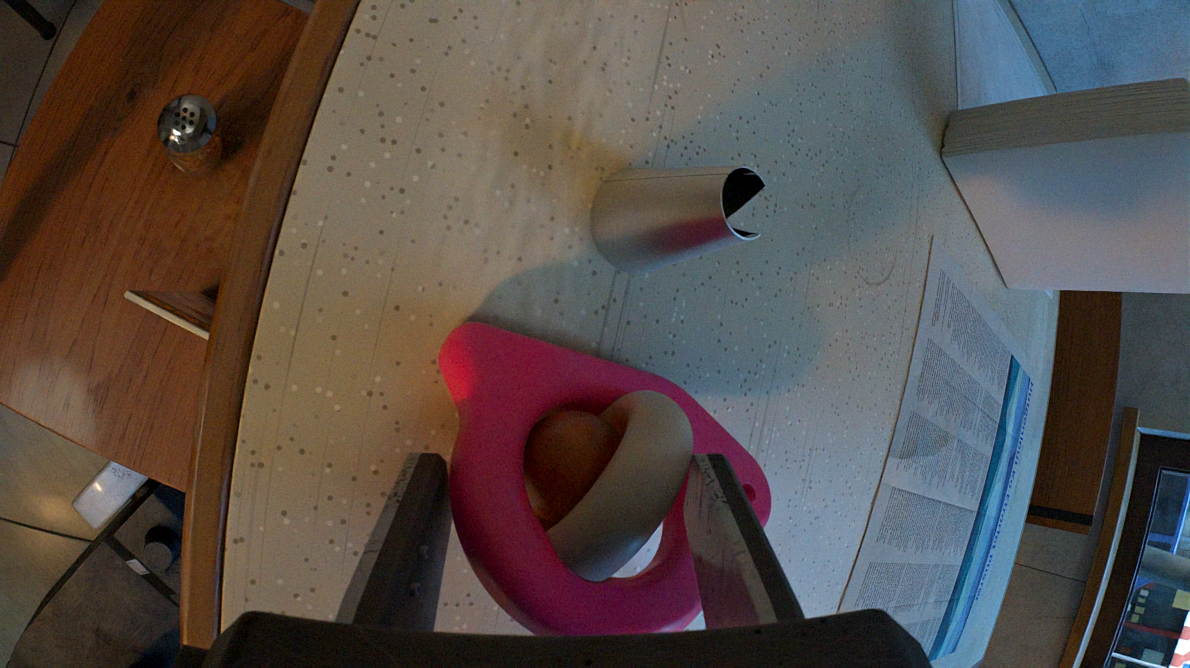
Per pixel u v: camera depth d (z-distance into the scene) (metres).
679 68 0.188
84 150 0.288
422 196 0.144
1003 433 0.399
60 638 0.445
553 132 0.164
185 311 0.205
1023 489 0.464
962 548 0.368
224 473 0.120
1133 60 0.423
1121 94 0.208
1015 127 0.261
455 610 0.154
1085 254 0.292
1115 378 0.605
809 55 0.229
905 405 0.287
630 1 0.176
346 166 0.132
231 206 0.354
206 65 0.332
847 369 0.252
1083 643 0.652
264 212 0.122
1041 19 0.446
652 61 0.182
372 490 0.140
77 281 0.294
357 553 0.138
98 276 0.303
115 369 0.313
